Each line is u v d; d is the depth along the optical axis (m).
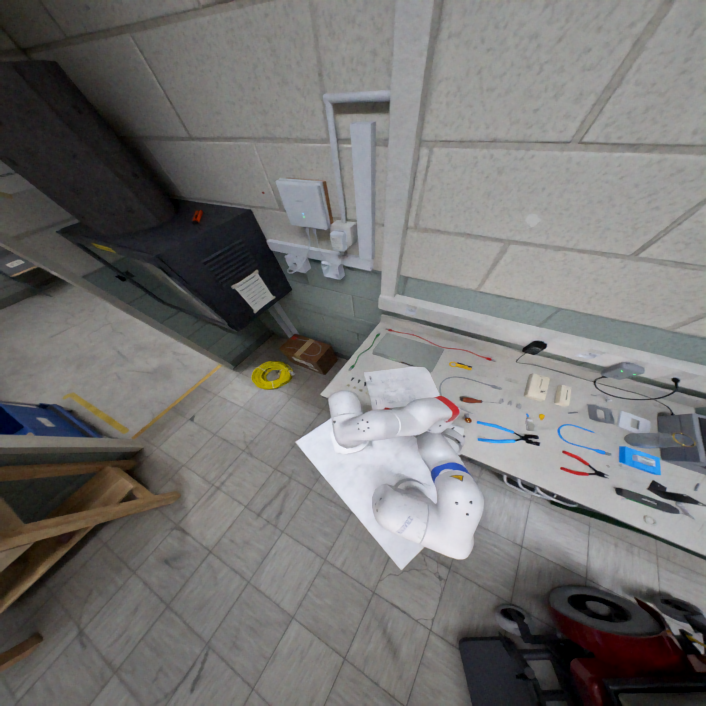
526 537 1.236
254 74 0.486
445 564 1.192
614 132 0.363
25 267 2.688
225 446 1.639
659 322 0.603
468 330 0.888
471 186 0.505
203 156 0.727
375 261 0.827
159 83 0.585
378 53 0.391
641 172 0.389
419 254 0.722
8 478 1.048
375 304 1.076
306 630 1.083
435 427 0.571
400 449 0.875
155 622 1.130
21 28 0.601
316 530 1.312
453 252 0.667
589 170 0.411
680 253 0.461
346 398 0.542
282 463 1.545
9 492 1.143
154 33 0.494
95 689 1.016
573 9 0.292
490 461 0.741
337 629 1.079
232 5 0.412
